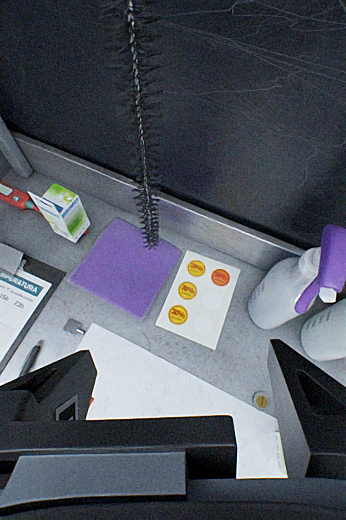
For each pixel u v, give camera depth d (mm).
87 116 414
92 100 383
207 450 65
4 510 62
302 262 321
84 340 458
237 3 224
